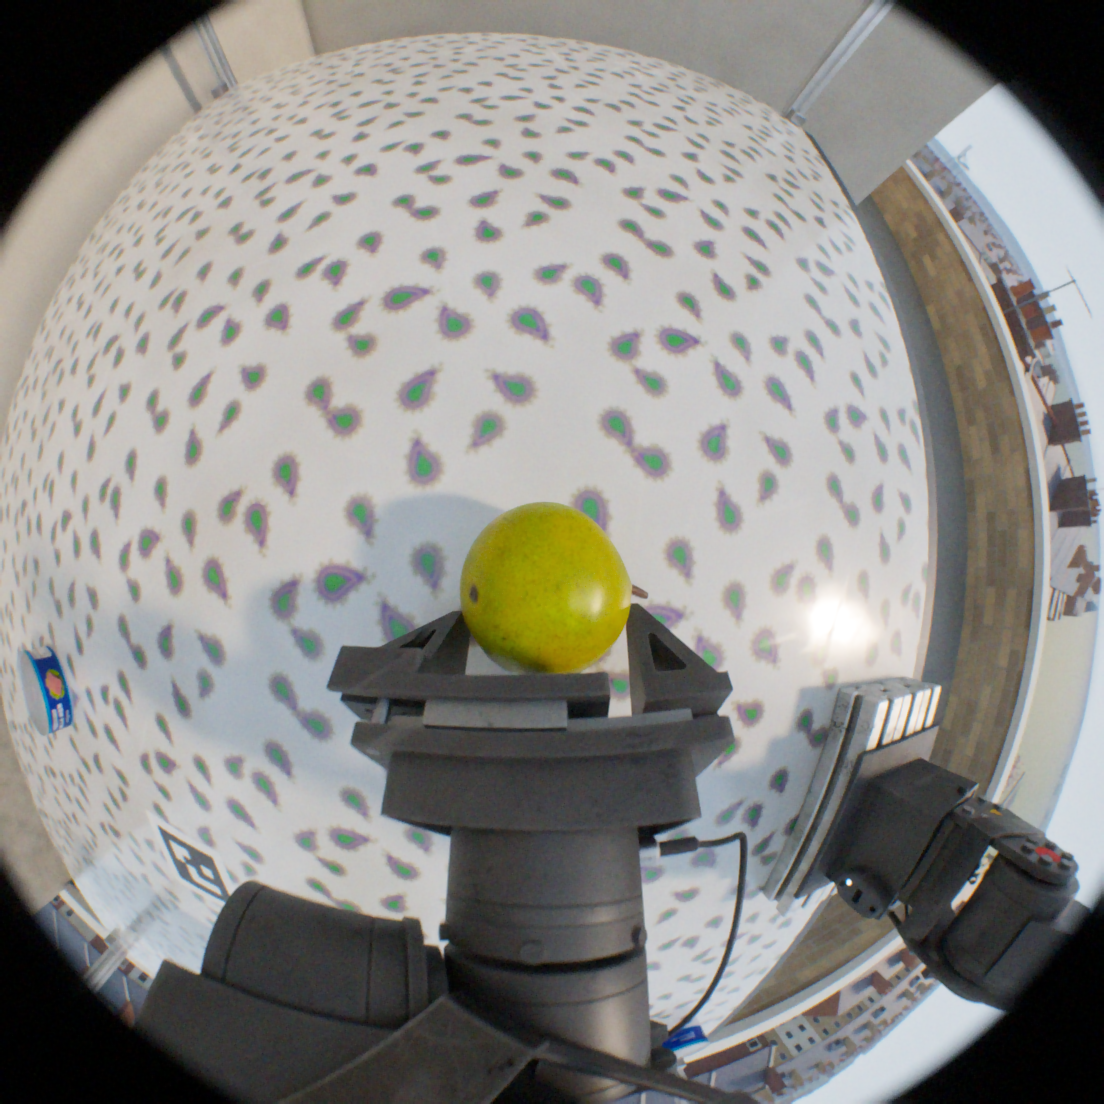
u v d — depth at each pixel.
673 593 0.192
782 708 0.203
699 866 0.194
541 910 0.056
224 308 0.152
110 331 0.124
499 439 0.180
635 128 0.204
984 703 1.011
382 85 0.163
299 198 0.158
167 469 0.147
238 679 0.154
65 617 0.117
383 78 0.162
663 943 0.190
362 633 0.168
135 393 0.138
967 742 1.043
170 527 0.147
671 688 0.117
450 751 0.081
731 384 0.201
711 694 0.115
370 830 0.163
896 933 0.636
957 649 1.296
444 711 0.092
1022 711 0.730
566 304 0.187
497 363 0.181
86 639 0.124
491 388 0.180
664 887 0.190
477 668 0.176
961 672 1.234
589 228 0.191
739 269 0.208
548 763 0.082
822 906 0.224
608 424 0.189
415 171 0.173
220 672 0.152
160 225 0.125
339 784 0.162
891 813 0.137
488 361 0.180
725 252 0.207
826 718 0.210
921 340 1.321
